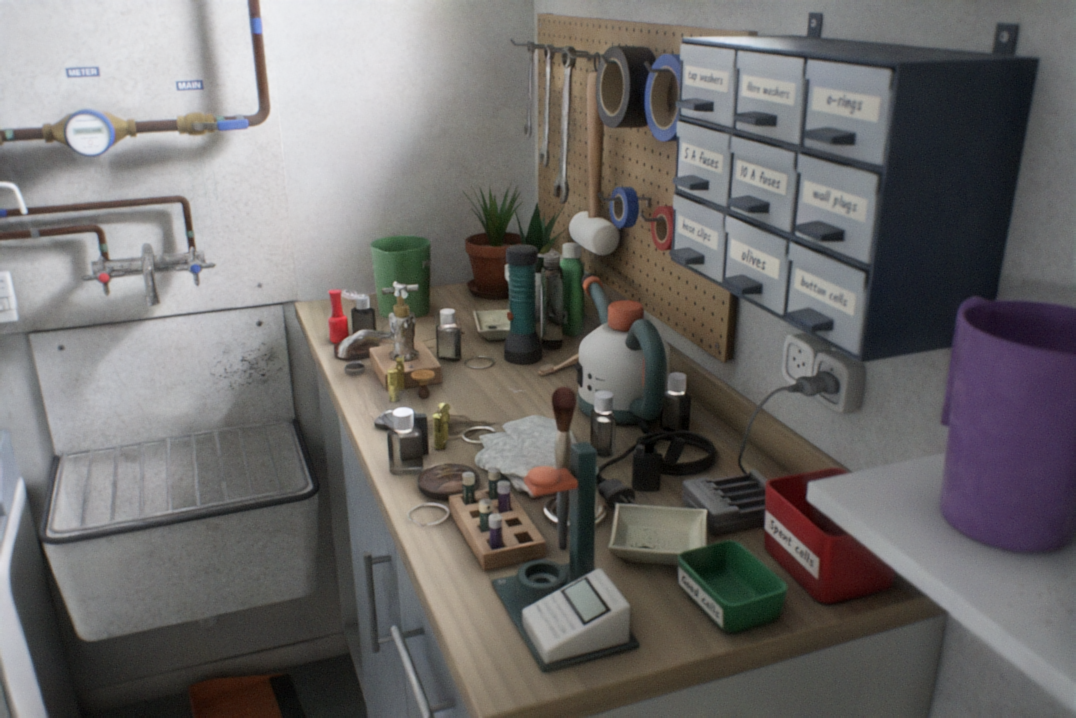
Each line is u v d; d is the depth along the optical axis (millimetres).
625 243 1572
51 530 1556
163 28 1629
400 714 1370
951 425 733
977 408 694
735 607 900
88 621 1631
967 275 860
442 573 1018
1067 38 775
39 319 1723
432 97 1854
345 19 1746
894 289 835
